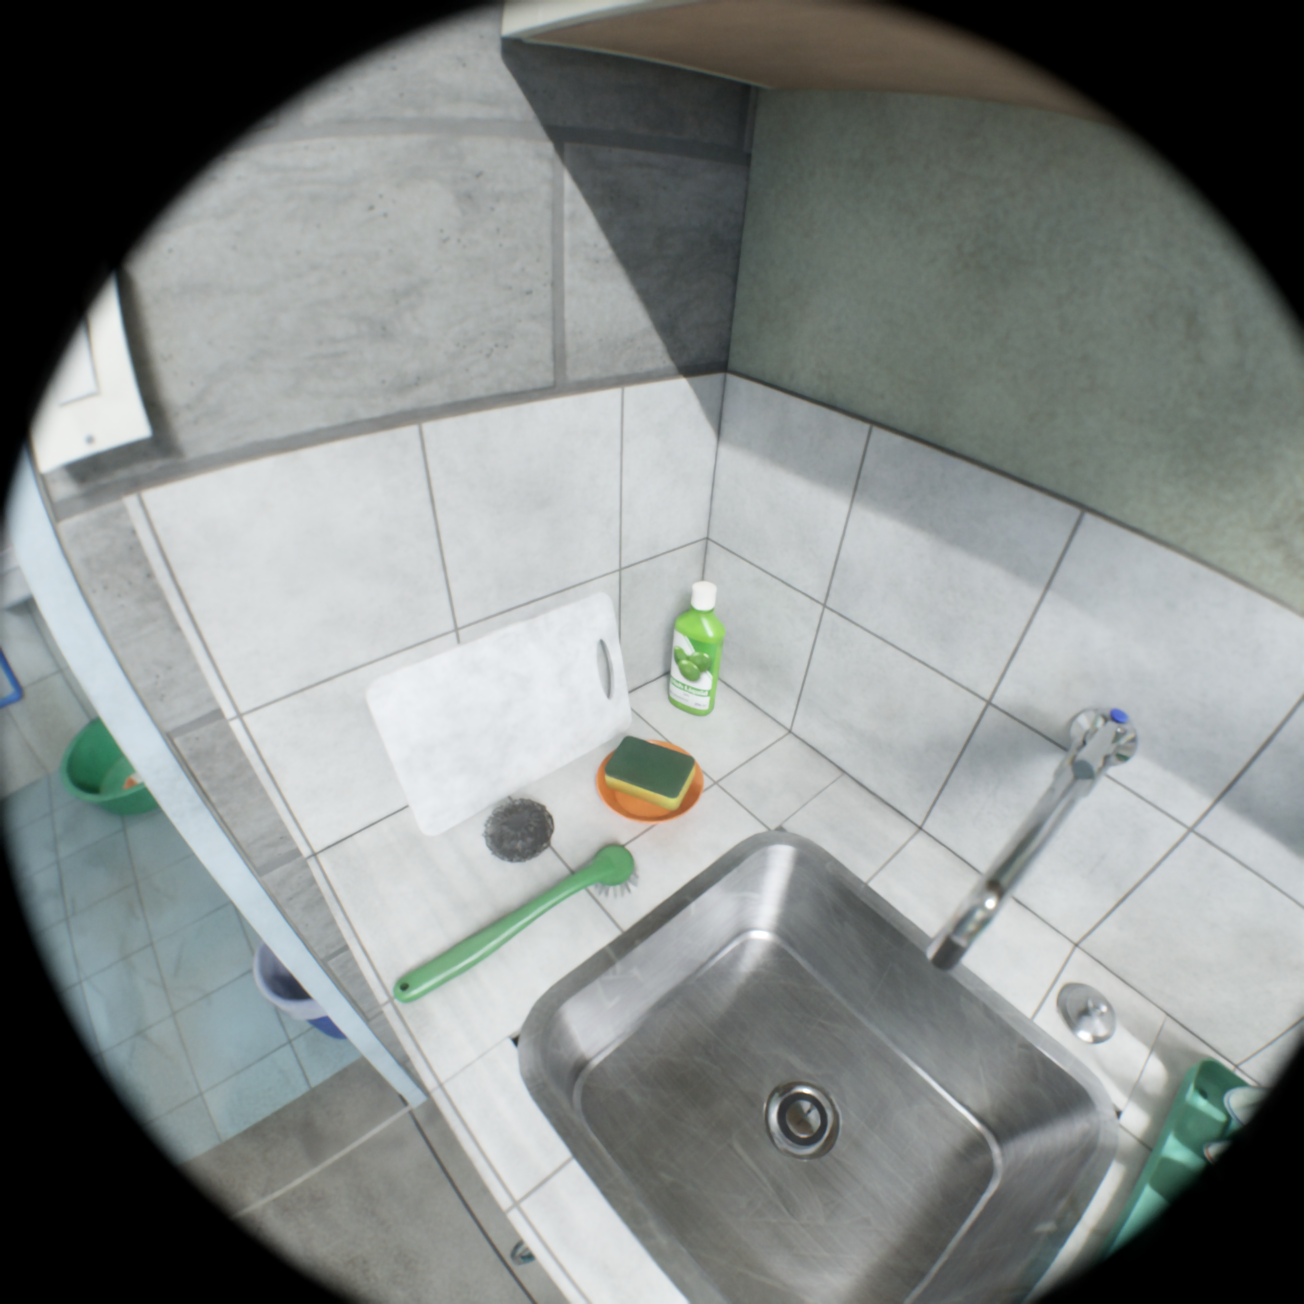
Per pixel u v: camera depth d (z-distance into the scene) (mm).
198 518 385
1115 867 536
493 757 658
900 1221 530
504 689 641
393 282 401
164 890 1339
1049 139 357
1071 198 368
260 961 1031
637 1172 553
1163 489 407
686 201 517
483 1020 506
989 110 375
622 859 600
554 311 497
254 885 580
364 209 361
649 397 600
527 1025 505
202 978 1200
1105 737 408
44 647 1383
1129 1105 477
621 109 431
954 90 363
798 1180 557
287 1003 983
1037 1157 522
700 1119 595
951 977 570
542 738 695
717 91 471
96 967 1160
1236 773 428
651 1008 674
